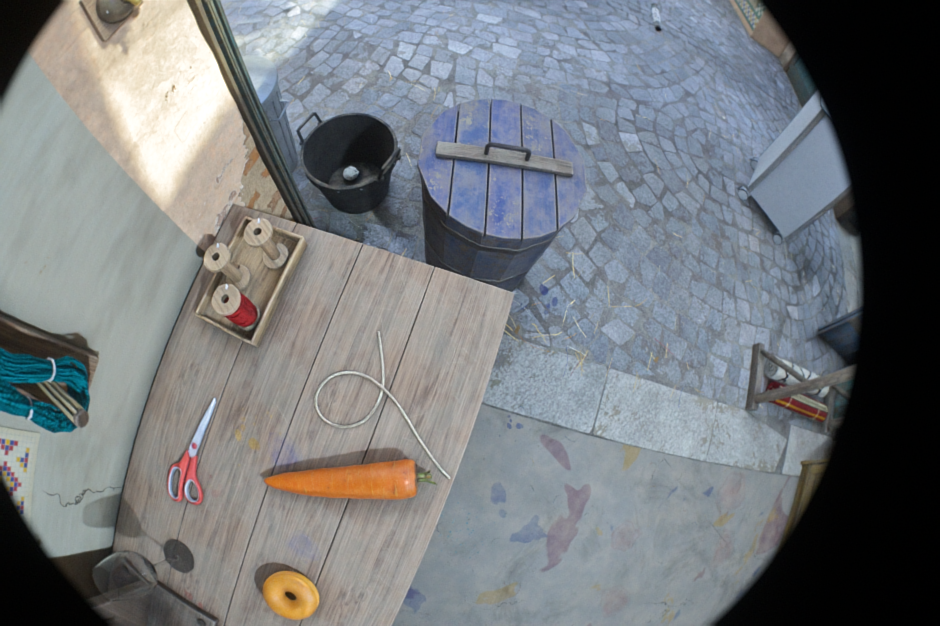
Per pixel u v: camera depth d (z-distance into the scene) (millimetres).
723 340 1429
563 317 1485
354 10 2137
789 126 1312
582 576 1147
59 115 293
